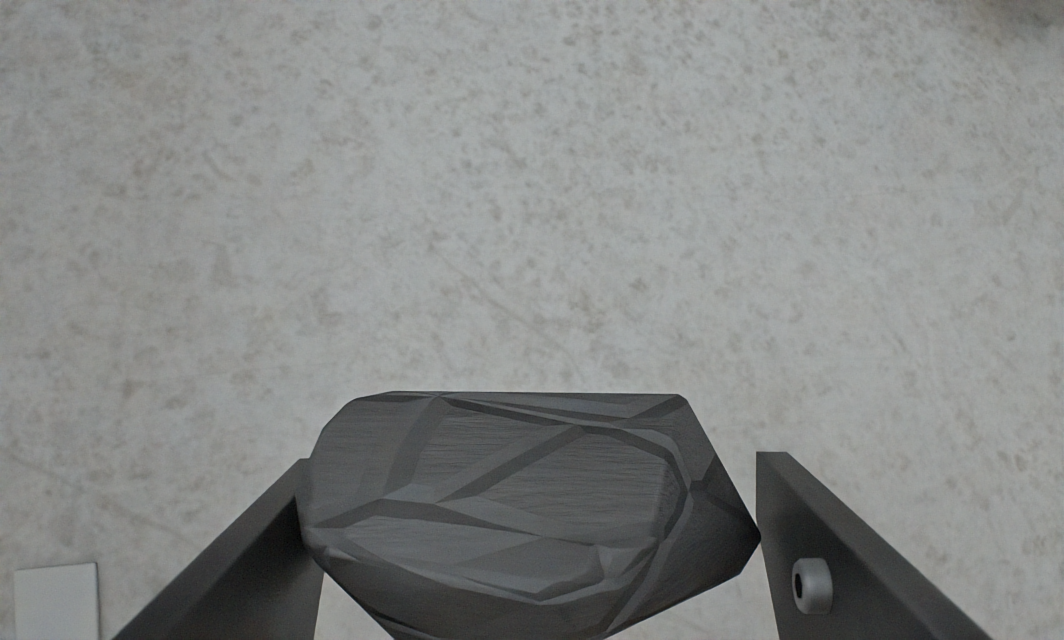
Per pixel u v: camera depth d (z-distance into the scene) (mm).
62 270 264
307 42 300
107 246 268
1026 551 302
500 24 318
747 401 297
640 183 311
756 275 311
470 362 281
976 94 353
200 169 281
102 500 249
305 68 298
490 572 102
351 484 107
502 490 107
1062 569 303
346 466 108
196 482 255
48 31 283
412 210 291
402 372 276
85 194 271
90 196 272
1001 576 298
